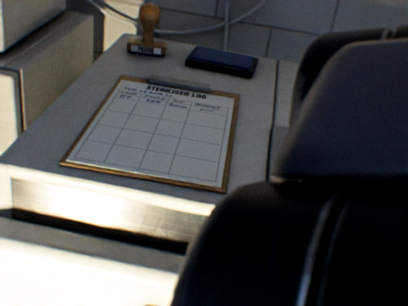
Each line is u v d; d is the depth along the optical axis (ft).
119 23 2.988
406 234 0.183
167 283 1.434
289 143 0.252
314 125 0.250
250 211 0.213
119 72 2.235
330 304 0.169
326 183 0.246
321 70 0.308
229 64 2.372
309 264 0.182
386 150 0.218
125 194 1.493
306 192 0.222
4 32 2.040
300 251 0.186
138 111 1.896
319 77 0.302
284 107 2.136
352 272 0.173
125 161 1.587
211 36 2.941
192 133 1.801
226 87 2.242
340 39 0.337
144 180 1.537
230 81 2.309
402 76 0.265
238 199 0.224
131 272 1.442
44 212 1.580
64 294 1.513
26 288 1.526
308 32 2.845
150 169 1.566
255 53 2.951
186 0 2.861
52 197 1.545
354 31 0.347
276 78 2.447
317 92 0.281
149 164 1.589
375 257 0.175
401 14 2.723
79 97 1.970
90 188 1.502
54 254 1.459
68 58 2.495
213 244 0.202
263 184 0.242
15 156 1.562
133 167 1.563
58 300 1.530
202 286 0.190
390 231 0.183
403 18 2.731
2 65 2.019
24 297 1.547
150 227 1.544
